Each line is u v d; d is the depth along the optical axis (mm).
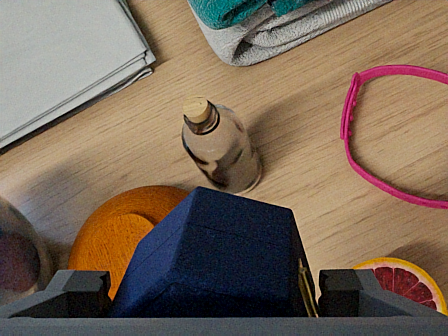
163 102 488
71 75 501
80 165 485
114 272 384
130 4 535
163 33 514
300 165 439
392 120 434
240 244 170
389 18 466
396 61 451
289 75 469
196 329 128
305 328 128
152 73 501
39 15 535
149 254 181
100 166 480
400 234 403
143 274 170
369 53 459
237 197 193
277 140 451
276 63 475
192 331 127
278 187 436
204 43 500
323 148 439
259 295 153
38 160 497
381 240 404
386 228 407
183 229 171
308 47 474
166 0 526
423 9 461
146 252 186
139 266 180
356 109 444
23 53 523
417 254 395
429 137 423
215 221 178
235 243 170
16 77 515
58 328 128
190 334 126
